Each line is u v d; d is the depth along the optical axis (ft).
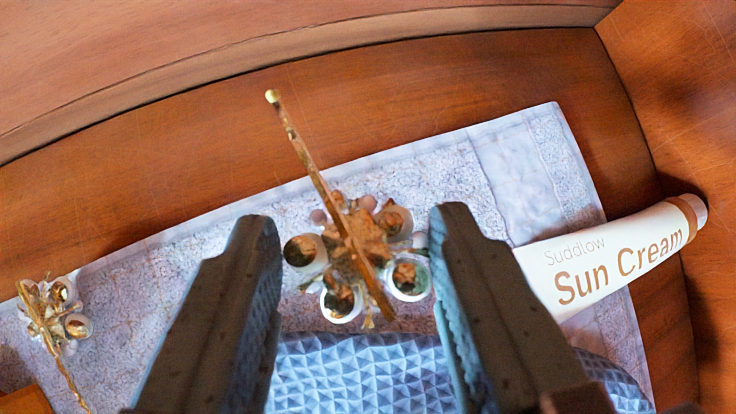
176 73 0.524
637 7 0.587
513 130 0.621
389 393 0.484
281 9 0.469
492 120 0.616
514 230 0.591
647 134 0.690
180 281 0.507
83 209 0.510
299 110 0.587
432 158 0.590
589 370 0.495
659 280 0.643
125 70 0.457
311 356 0.477
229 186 0.553
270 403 0.480
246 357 0.229
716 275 0.570
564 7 0.637
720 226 0.545
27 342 0.444
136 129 0.543
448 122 0.620
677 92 0.572
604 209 0.644
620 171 0.665
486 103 0.638
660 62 0.588
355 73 0.611
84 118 0.519
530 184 0.610
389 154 0.581
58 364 0.403
